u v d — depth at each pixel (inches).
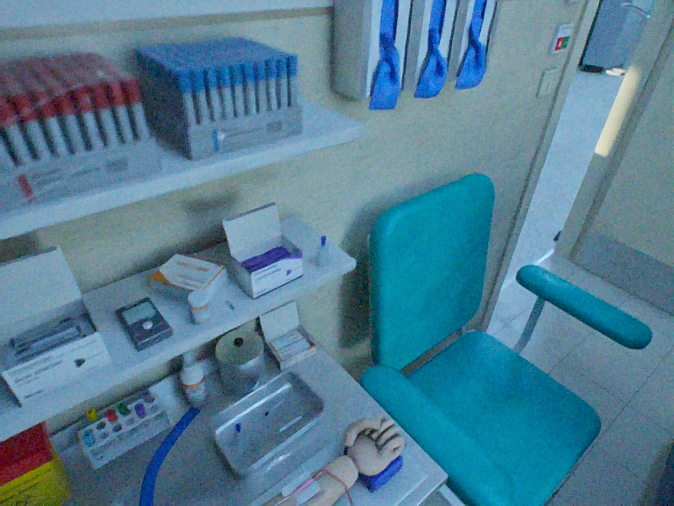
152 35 24.12
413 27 31.57
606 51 258.11
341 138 25.66
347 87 32.18
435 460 34.10
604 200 94.25
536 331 86.46
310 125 26.00
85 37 22.23
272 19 28.04
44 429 28.00
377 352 46.89
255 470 32.75
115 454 33.29
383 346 46.14
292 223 36.64
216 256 32.55
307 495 27.20
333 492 28.05
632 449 66.54
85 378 23.31
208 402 37.42
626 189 89.92
